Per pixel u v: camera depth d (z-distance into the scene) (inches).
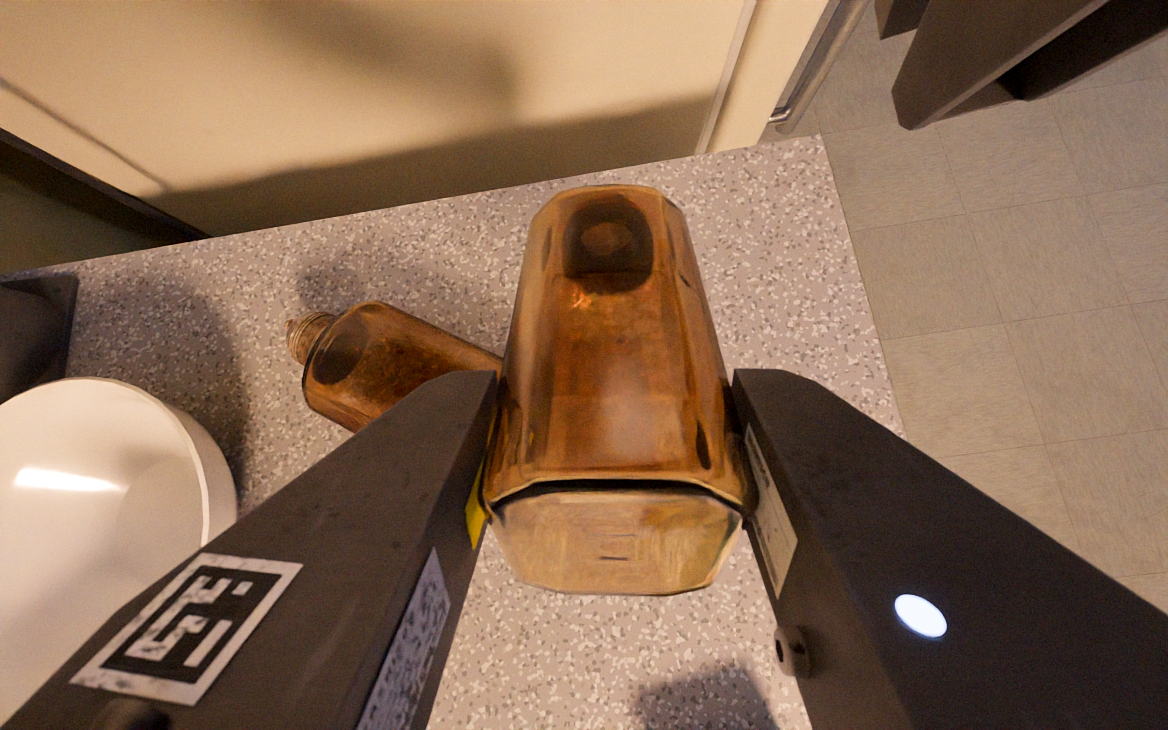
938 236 45.99
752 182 10.71
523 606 9.34
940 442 42.24
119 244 17.47
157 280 11.58
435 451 2.99
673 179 10.90
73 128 12.63
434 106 13.60
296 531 2.46
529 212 11.05
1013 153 46.99
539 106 14.18
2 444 8.87
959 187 46.78
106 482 10.12
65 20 9.82
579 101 14.20
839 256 10.19
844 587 1.99
